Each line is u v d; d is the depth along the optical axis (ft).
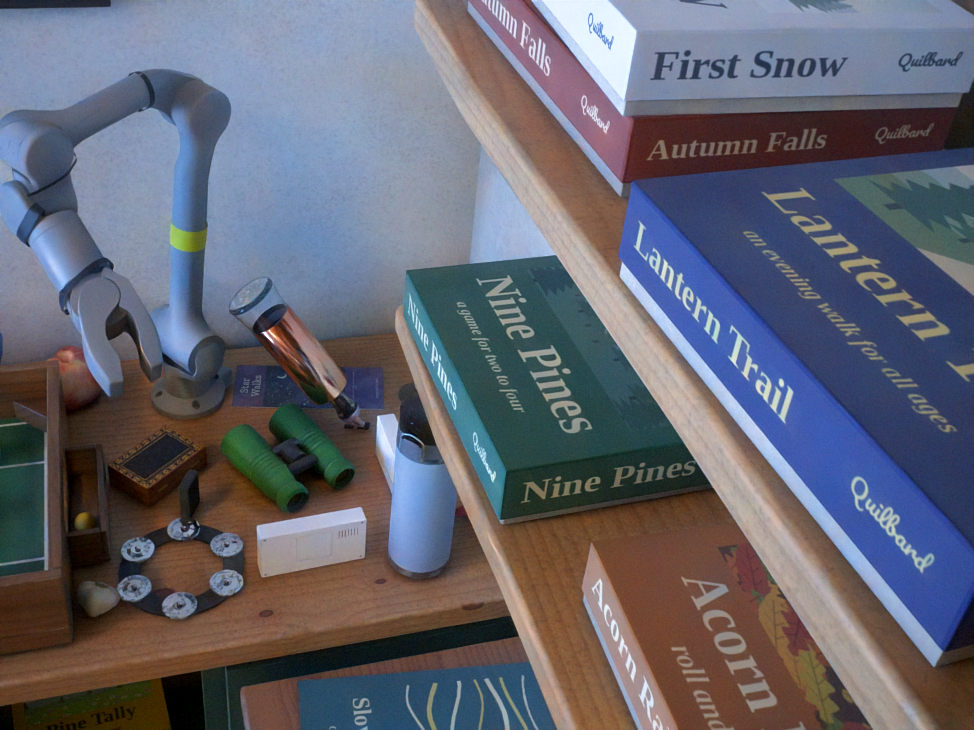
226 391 5.612
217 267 5.655
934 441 1.353
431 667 4.587
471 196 5.839
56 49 4.809
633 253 1.855
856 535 1.399
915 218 1.807
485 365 3.009
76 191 5.207
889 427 1.367
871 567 1.393
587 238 2.031
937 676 1.301
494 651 4.680
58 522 4.298
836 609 1.389
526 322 3.186
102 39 4.839
